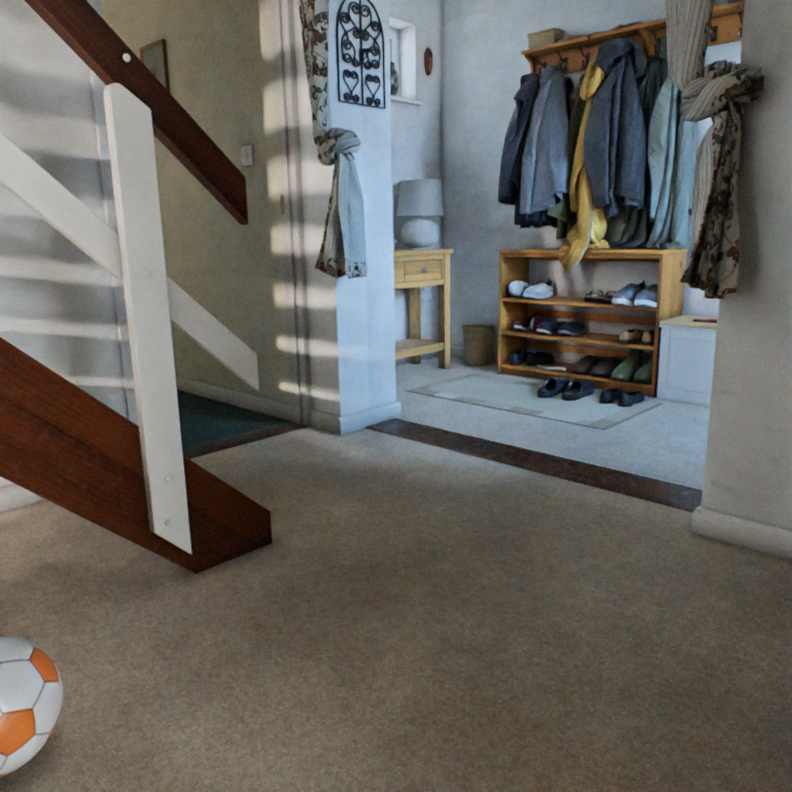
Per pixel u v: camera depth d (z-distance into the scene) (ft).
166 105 5.046
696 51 5.349
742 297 5.818
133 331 5.006
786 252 5.531
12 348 4.520
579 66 12.484
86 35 4.582
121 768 3.688
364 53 9.144
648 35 11.524
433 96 14.592
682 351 11.116
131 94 4.742
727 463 6.143
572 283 13.405
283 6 8.966
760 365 5.814
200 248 11.551
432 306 15.538
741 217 5.713
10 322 7.073
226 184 5.495
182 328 5.398
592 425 9.953
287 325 10.100
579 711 4.062
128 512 5.278
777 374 5.734
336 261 8.585
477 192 14.570
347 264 8.504
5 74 6.726
